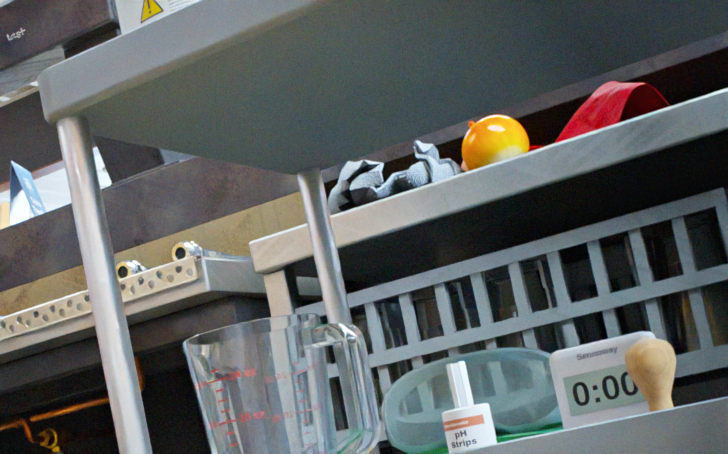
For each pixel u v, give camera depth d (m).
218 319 1.729
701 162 1.481
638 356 0.878
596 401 0.962
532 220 1.642
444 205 1.495
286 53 1.027
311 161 1.382
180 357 2.071
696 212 1.383
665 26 1.154
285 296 1.630
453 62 1.136
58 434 2.082
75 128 1.076
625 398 0.951
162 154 2.142
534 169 1.439
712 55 1.913
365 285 2.432
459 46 1.096
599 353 0.960
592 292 1.618
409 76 1.151
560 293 1.455
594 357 0.962
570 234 1.445
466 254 1.811
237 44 0.985
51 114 1.075
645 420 0.828
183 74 1.028
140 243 2.160
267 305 1.795
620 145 1.389
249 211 2.044
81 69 1.055
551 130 2.177
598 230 1.429
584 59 1.206
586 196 1.551
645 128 1.375
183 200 2.113
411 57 1.099
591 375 0.963
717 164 1.513
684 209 1.381
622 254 1.520
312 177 1.408
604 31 1.134
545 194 1.487
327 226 1.404
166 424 2.676
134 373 1.064
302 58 1.047
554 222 1.690
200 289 1.663
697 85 2.071
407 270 1.849
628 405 0.950
